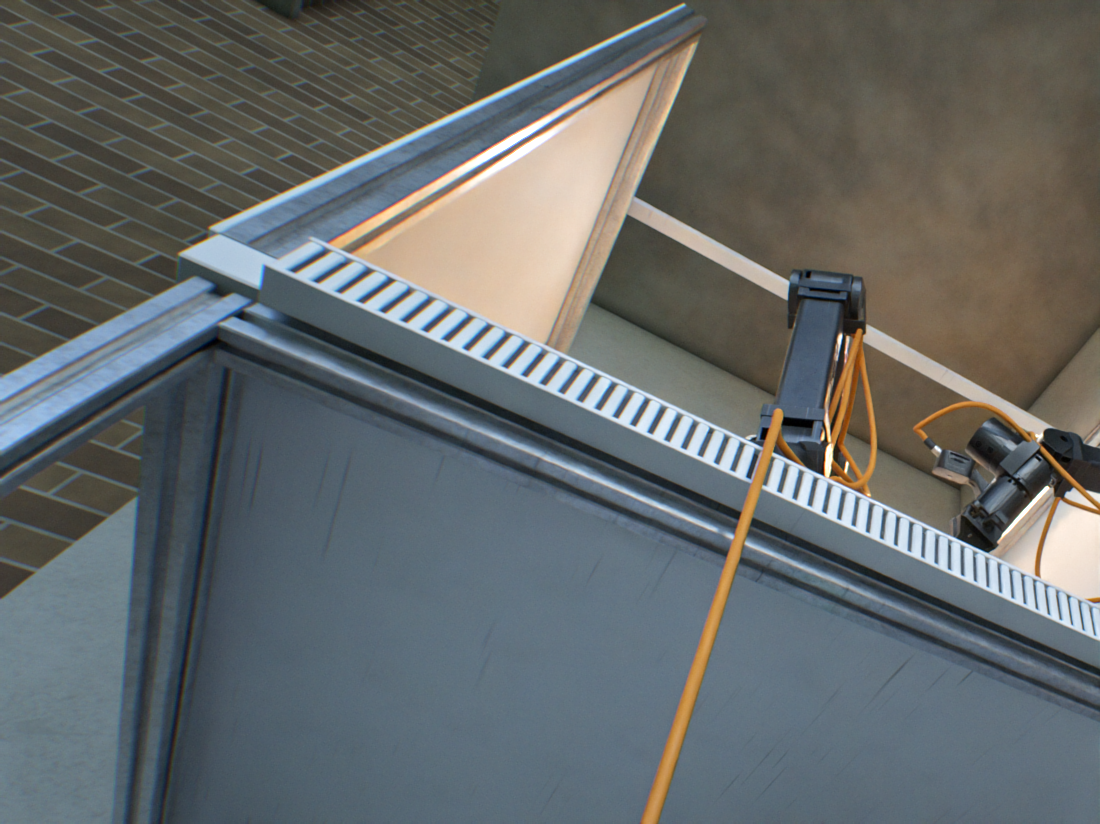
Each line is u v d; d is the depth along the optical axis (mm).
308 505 600
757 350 2533
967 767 817
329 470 581
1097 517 1805
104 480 1621
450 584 652
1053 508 1103
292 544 623
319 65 2947
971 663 667
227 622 675
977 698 749
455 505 602
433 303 526
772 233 2305
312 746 781
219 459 559
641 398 574
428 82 3276
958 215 2279
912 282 2401
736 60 2031
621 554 634
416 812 854
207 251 494
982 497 1017
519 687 732
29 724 1103
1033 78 2064
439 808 851
